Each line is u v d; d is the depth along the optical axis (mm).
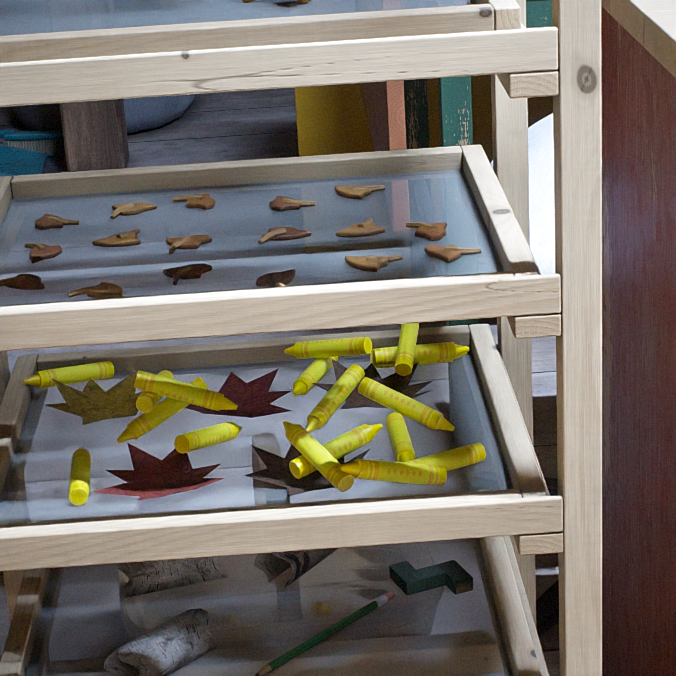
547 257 1861
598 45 1175
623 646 1661
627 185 1482
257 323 1239
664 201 1336
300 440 1381
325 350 1597
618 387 1593
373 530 1304
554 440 2591
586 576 1327
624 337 1546
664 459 1405
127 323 1235
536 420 2663
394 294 1235
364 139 3393
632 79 1428
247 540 1303
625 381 1556
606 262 1611
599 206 1218
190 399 1488
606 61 1540
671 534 1397
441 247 1364
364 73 1175
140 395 1489
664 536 1426
